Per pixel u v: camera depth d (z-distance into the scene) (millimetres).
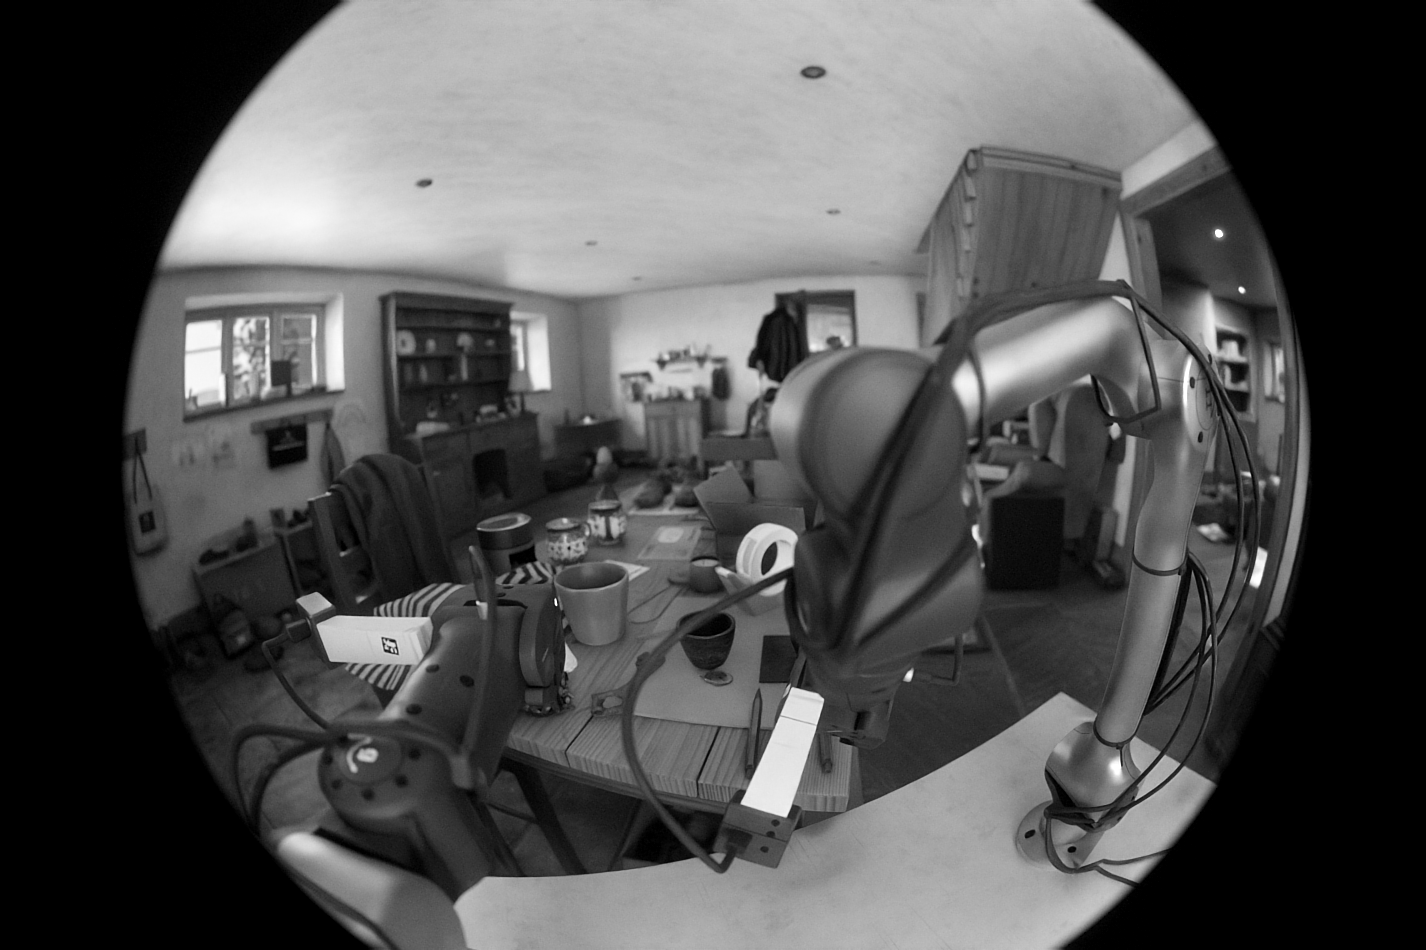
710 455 1741
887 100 1417
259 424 2051
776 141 1886
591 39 1000
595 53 1085
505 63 1023
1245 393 2898
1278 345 2331
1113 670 249
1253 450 2747
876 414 151
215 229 1063
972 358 169
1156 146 1008
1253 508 1406
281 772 812
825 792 358
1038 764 403
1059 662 1445
